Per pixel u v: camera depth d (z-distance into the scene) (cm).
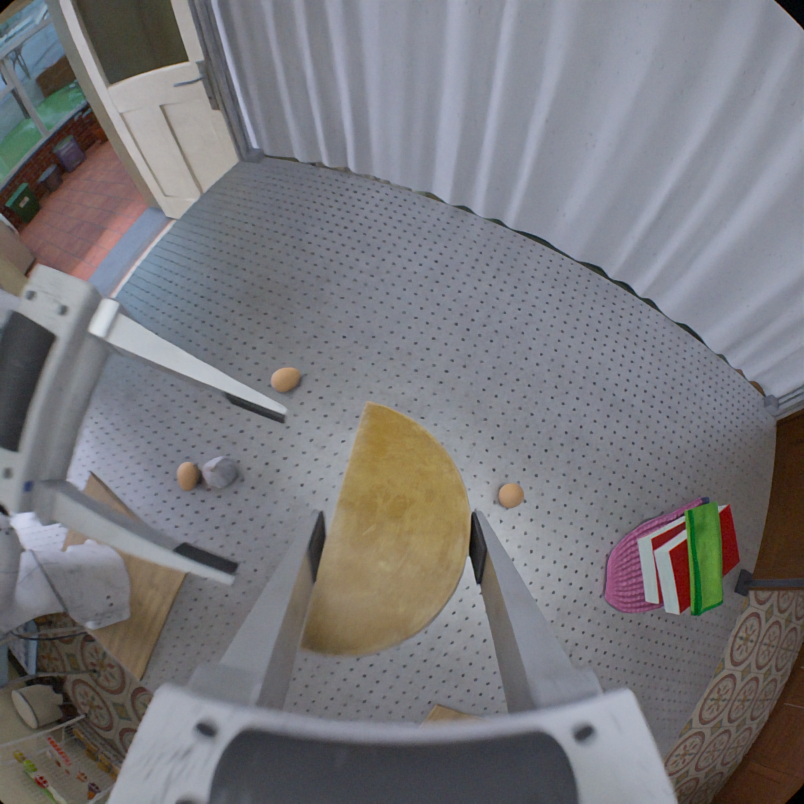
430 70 50.8
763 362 61.5
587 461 63.7
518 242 79.1
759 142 24.9
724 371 69.8
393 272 75.9
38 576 33.6
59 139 205.9
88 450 64.0
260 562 58.5
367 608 15.7
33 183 209.1
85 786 52.9
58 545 56.8
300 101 68.7
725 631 49.8
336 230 79.9
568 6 25.8
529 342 71.0
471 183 75.1
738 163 31.9
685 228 52.3
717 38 14.5
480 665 52.8
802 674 73.1
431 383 68.3
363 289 74.6
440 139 67.1
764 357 60.5
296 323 72.3
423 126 65.1
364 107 66.0
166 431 65.5
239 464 63.8
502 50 40.2
